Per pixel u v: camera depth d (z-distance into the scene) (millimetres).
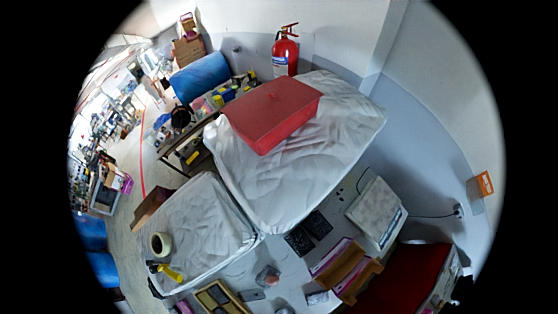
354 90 426
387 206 571
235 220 400
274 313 429
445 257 445
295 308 445
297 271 545
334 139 314
